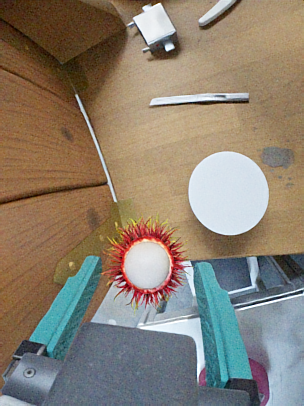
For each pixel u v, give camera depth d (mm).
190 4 106
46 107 196
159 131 246
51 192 197
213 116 185
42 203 172
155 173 286
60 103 228
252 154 177
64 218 199
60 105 227
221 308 86
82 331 57
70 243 204
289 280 249
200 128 206
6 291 135
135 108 246
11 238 141
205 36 124
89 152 283
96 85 255
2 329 130
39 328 109
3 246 135
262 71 110
